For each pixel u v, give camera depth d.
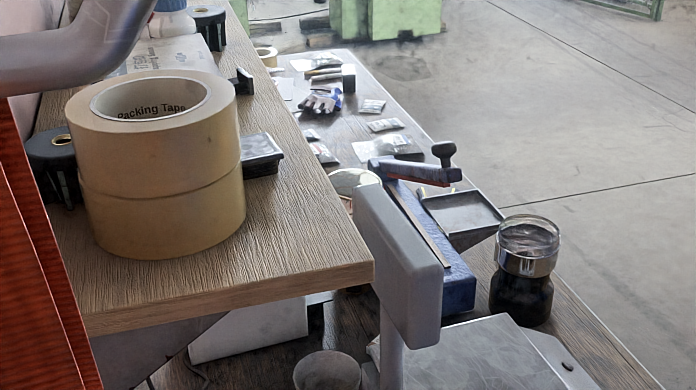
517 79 4.561
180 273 0.459
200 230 0.473
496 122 3.976
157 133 0.429
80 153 0.452
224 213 0.484
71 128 0.449
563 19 5.728
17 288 0.162
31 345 0.170
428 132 3.878
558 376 0.949
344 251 0.478
